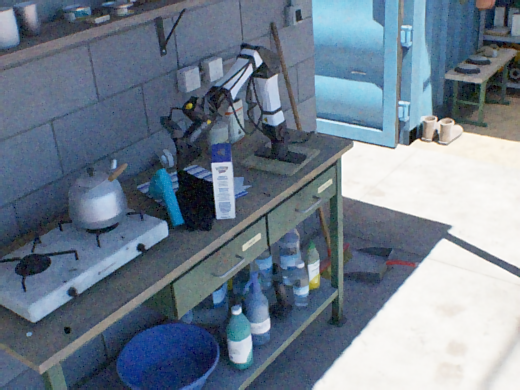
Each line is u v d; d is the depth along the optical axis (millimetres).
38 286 1644
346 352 2726
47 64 1956
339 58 4503
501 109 5101
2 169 1913
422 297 3023
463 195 3880
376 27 4229
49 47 1692
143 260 1851
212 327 2603
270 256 2767
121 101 2233
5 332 1595
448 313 2904
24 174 1980
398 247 3421
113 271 1810
